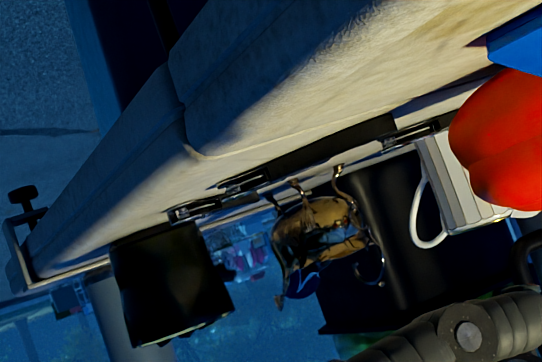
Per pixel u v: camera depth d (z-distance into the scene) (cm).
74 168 479.5
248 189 46.6
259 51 26.4
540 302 20.3
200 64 31.0
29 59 253.7
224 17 28.0
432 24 22.7
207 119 32.0
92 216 54.9
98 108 167.6
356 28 21.6
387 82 31.1
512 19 26.8
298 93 26.6
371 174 95.1
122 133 43.1
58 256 71.7
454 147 39.4
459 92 45.4
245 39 27.4
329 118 35.8
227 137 31.9
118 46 148.0
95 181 51.3
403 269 95.2
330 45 22.9
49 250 74.5
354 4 21.0
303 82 25.5
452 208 66.4
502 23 26.9
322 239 67.9
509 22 27.2
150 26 150.1
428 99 43.1
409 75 31.3
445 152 65.9
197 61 31.2
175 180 39.5
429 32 23.8
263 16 25.7
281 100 27.3
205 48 30.2
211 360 4662.5
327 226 67.6
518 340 19.8
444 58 30.1
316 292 110.8
